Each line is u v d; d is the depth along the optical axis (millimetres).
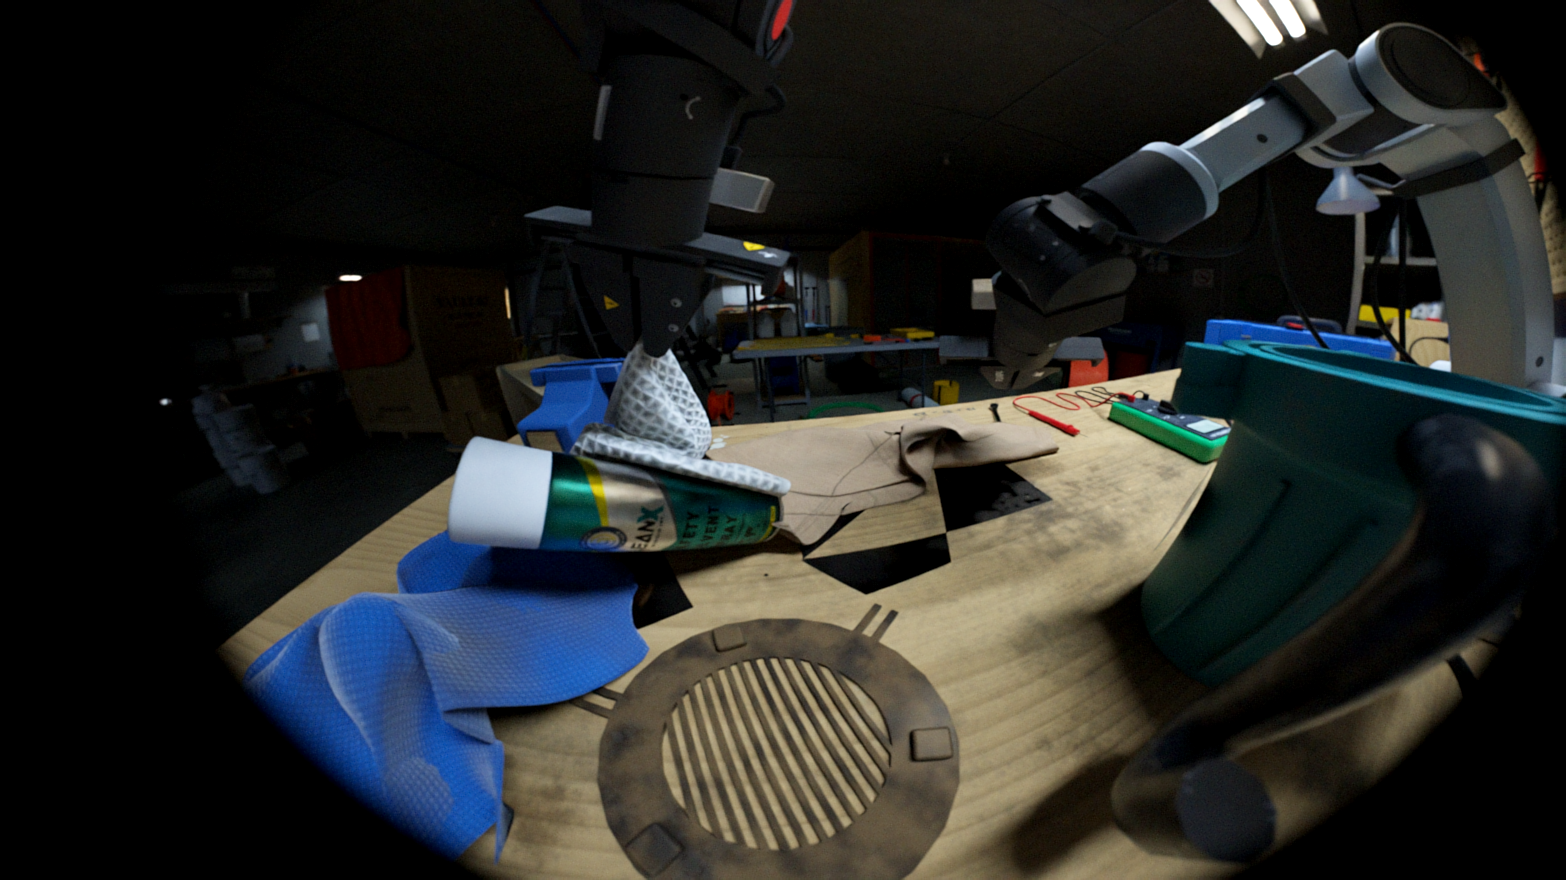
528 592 100
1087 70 1087
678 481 160
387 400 1300
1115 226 110
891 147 2595
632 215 106
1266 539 56
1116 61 931
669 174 100
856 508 250
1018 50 1052
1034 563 171
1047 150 2324
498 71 670
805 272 6166
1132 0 481
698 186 115
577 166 2116
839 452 345
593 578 141
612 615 116
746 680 92
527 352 2104
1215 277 1896
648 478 147
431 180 1318
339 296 901
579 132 1576
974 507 245
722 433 409
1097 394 529
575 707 55
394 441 1323
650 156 90
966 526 221
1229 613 56
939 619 135
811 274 6205
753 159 2742
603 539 112
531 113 1137
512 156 1553
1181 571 92
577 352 5408
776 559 190
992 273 4880
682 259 138
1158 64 832
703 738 57
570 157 1911
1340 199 226
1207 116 1099
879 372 4049
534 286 2017
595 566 151
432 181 1339
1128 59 876
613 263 130
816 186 3735
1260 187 90
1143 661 77
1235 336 353
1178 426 289
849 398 3016
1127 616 109
